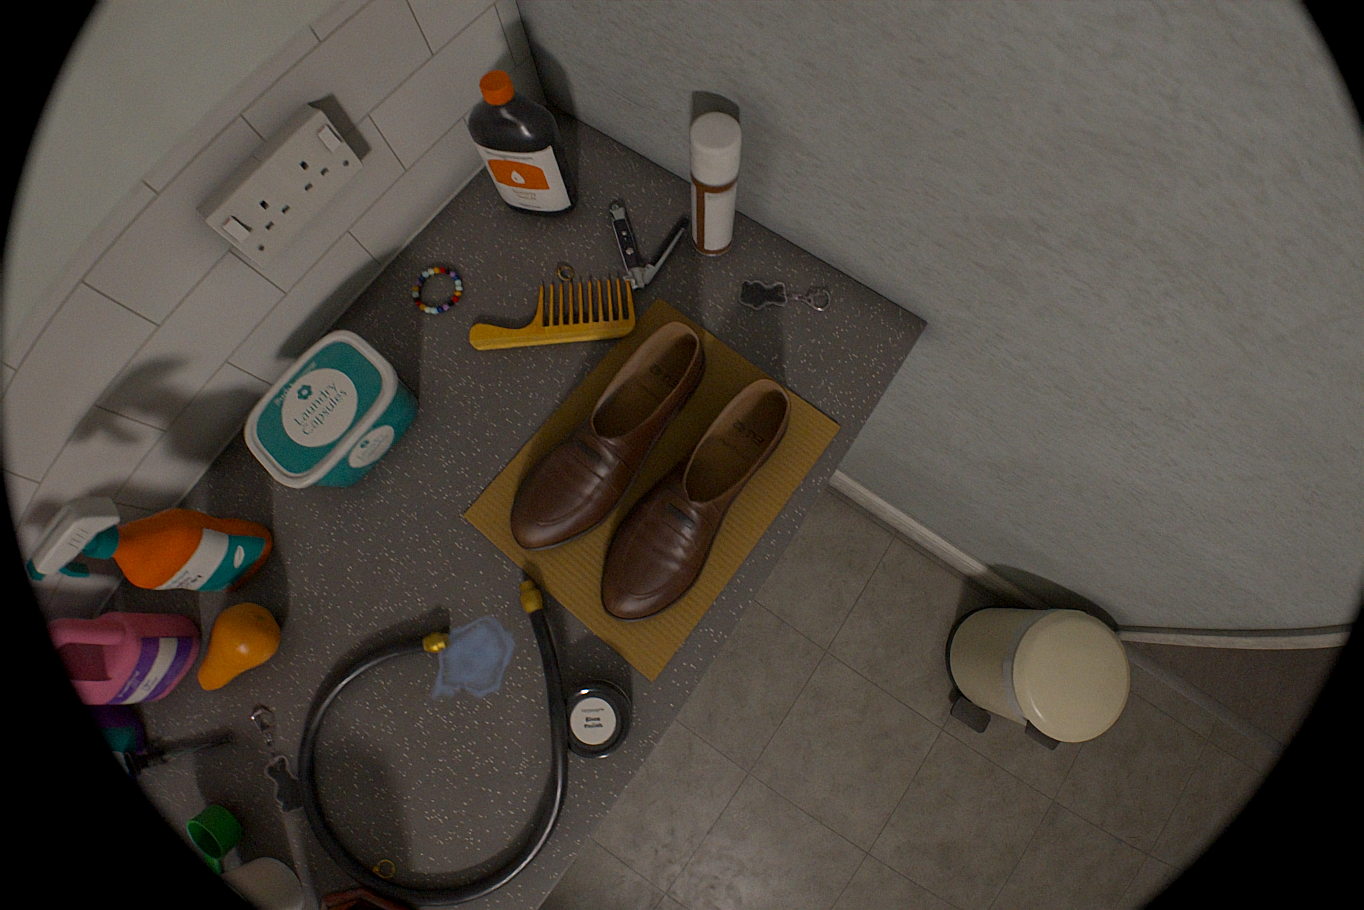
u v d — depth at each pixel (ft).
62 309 1.428
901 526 4.873
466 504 2.183
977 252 1.935
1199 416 1.859
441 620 2.045
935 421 3.109
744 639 4.746
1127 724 4.454
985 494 3.474
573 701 1.873
